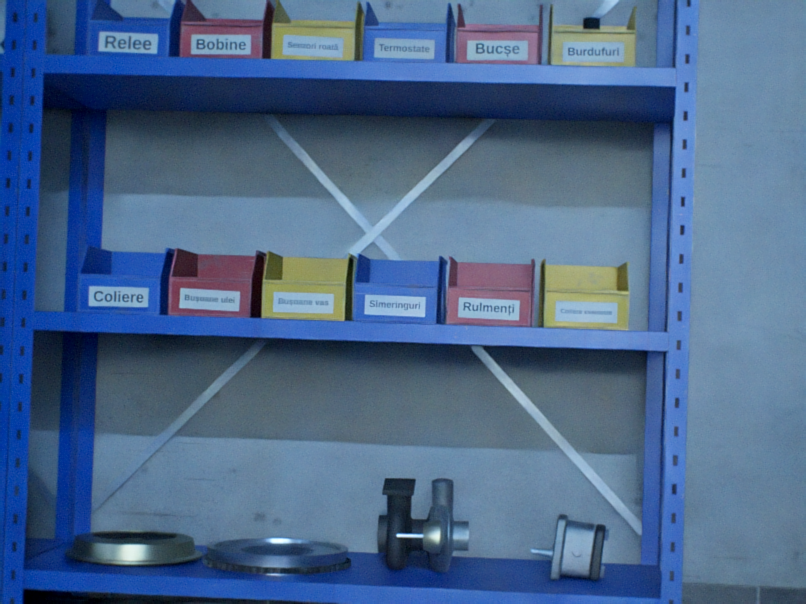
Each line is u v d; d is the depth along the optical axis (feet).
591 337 9.188
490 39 9.413
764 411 10.601
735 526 10.593
